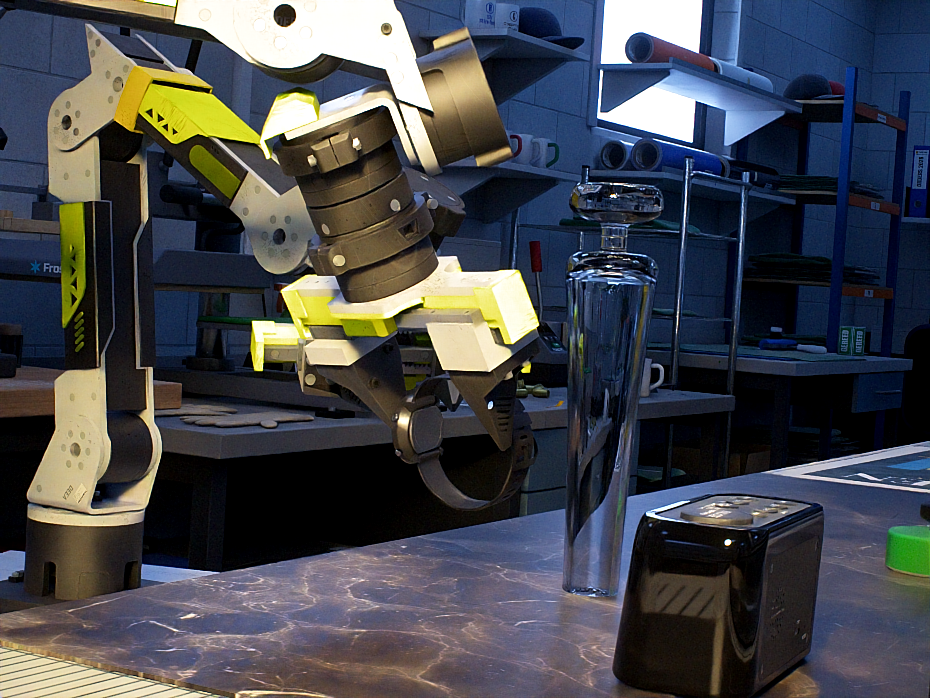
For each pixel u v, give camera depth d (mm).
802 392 5732
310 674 787
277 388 3212
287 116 882
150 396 1386
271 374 3518
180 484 3808
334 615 925
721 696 778
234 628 875
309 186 896
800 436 6513
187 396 3374
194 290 3069
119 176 1372
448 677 798
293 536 3850
